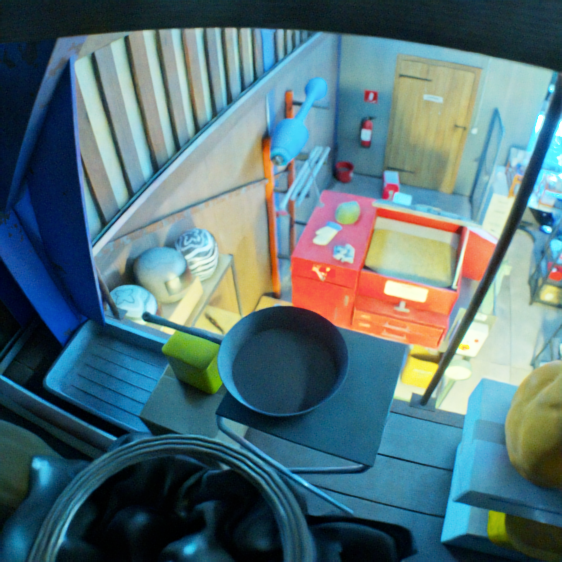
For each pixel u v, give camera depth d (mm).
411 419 1165
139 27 471
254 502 696
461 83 4986
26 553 562
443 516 953
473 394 770
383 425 749
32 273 1117
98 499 760
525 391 597
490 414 689
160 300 2042
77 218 951
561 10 311
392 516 966
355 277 2876
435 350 3527
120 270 2001
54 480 629
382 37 396
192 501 768
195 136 2348
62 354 1266
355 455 710
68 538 593
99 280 1257
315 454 1106
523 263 5207
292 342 886
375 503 996
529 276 5037
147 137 2016
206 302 2305
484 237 3123
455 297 2843
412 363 3661
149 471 750
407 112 5596
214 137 2558
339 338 840
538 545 724
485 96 5023
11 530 548
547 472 516
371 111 5833
